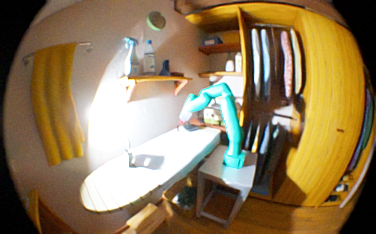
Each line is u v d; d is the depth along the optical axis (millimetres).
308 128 589
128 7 456
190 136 924
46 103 214
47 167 245
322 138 501
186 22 975
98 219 486
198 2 654
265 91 811
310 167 595
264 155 933
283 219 643
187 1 678
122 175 478
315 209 480
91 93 481
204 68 1449
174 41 917
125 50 586
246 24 931
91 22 318
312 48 384
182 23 933
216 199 1166
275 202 905
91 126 511
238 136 578
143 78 595
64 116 305
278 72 1042
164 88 950
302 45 518
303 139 631
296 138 784
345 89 245
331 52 251
